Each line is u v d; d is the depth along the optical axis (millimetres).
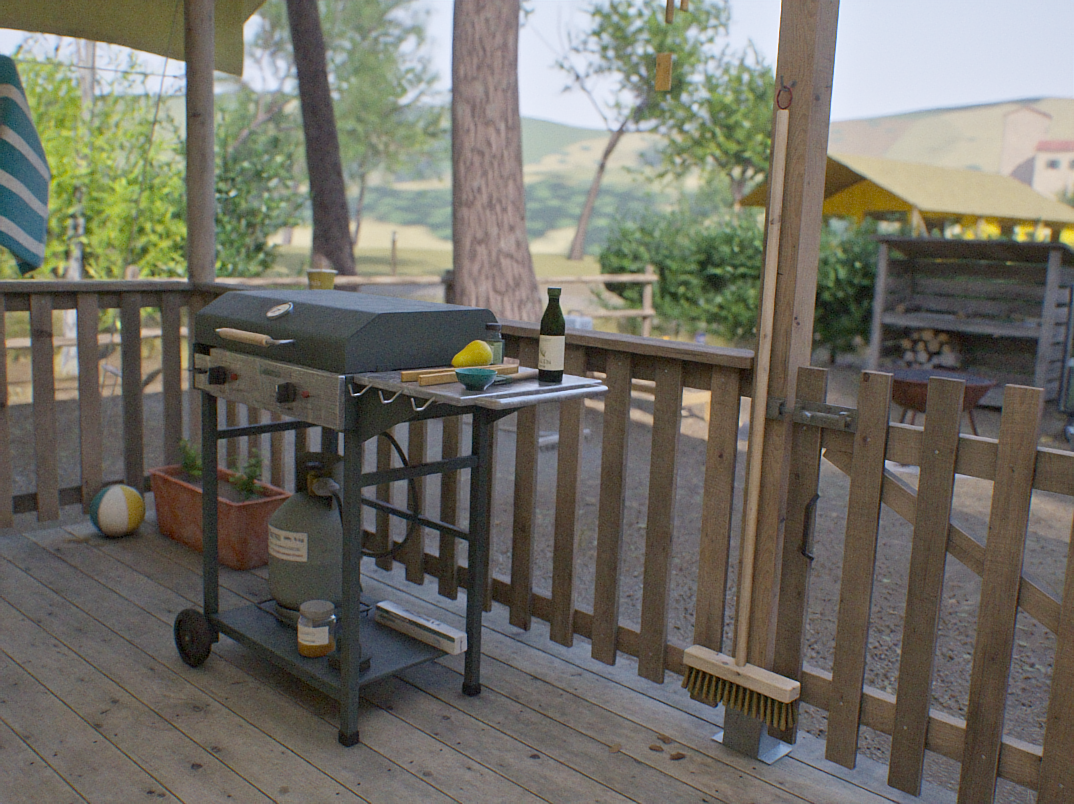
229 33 4324
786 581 2271
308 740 2351
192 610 2699
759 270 10137
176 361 3941
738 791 2213
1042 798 1929
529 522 2810
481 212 7433
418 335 2314
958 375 5723
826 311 9893
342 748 2322
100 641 2840
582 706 2577
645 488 4803
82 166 7470
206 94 3860
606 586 2636
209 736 2349
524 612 2854
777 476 2253
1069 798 1896
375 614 2731
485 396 2000
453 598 3062
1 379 3491
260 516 3451
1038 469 1901
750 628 2336
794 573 2255
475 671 2600
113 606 3095
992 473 1959
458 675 2723
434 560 3136
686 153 36065
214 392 2524
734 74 33249
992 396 7425
